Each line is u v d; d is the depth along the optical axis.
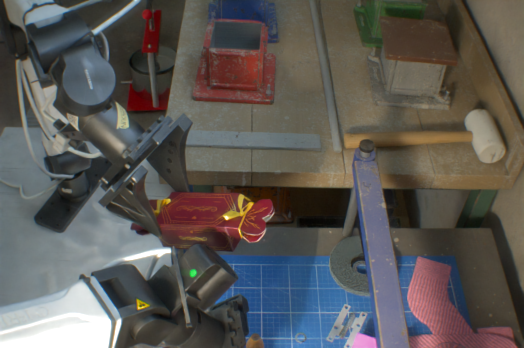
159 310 0.597
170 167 0.760
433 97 1.262
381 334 0.757
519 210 1.156
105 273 0.602
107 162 1.214
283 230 1.142
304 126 1.198
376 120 1.220
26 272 1.028
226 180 1.124
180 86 1.272
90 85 0.614
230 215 0.708
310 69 1.330
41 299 0.545
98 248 1.074
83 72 0.613
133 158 0.659
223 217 0.716
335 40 1.415
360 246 1.094
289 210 1.846
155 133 0.688
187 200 0.757
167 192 1.174
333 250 1.086
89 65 0.616
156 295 0.613
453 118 1.235
